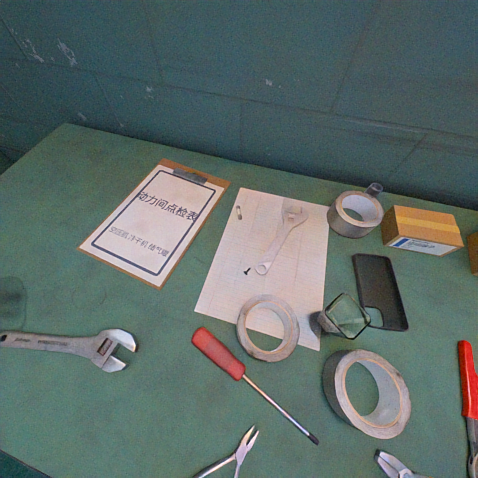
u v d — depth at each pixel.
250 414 0.320
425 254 0.456
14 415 0.318
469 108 0.377
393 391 0.305
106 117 0.643
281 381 0.341
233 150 0.602
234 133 0.555
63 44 0.497
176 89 0.505
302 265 0.440
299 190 0.547
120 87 0.545
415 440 0.307
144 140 0.674
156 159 0.602
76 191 0.539
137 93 0.545
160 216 0.497
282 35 0.370
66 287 0.416
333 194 0.540
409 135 0.441
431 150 0.453
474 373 0.336
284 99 0.452
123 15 0.414
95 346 0.350
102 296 0.407
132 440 0.306
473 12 0.284
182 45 0.427
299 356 0.358
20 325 0.381
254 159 0.606
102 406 0.325
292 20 0.351
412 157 0.476
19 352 0.360
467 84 0.351
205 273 0.431
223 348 0.342
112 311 0.393
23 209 0.509
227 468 0.292
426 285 0.422
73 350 0.351
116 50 0.473
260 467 0.293
